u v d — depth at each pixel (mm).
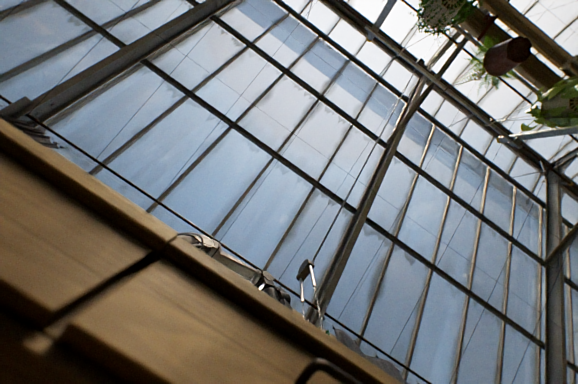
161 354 171
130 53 2195
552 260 3136
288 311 301
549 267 3130
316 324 1819
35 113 1801
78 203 256
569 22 3164
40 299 154
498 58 980
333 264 2214
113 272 207
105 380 151
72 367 146
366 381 290
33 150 264
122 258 227
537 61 2504
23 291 152
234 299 278
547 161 3950
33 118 1723
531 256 3189
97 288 191
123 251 235
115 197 283
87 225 236
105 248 225
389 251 2549
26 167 259
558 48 2485
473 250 2963
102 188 283
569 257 3477
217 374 184
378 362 1827
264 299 291
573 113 981
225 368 193
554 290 2940
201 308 234
